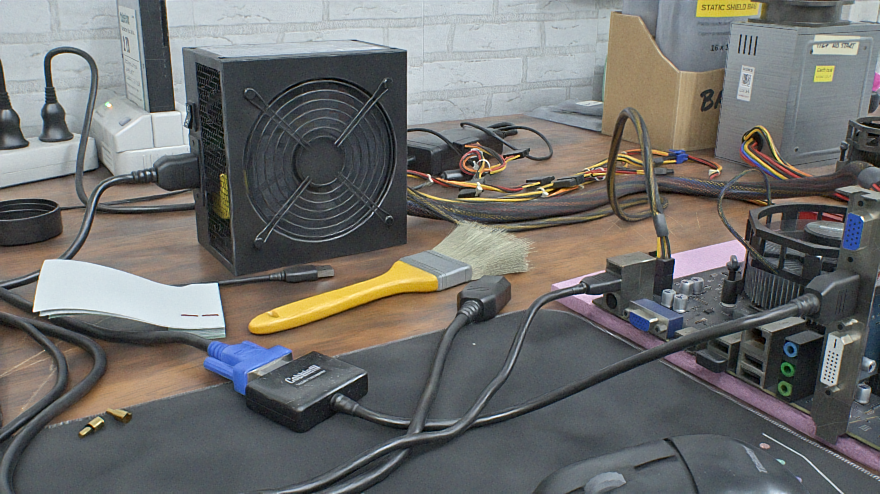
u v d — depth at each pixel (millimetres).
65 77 905
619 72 1037
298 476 368
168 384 450
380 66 611
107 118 858
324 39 1044
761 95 898
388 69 615
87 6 896
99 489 358
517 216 719
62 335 494
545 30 1214
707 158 961
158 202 767
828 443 401
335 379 420
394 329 519
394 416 417
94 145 864
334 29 1047
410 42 1107
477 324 520
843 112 924
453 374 459
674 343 363
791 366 405
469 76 1169
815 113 900
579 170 900
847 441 392
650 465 317
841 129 931
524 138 1049
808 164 920
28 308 530
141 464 375
